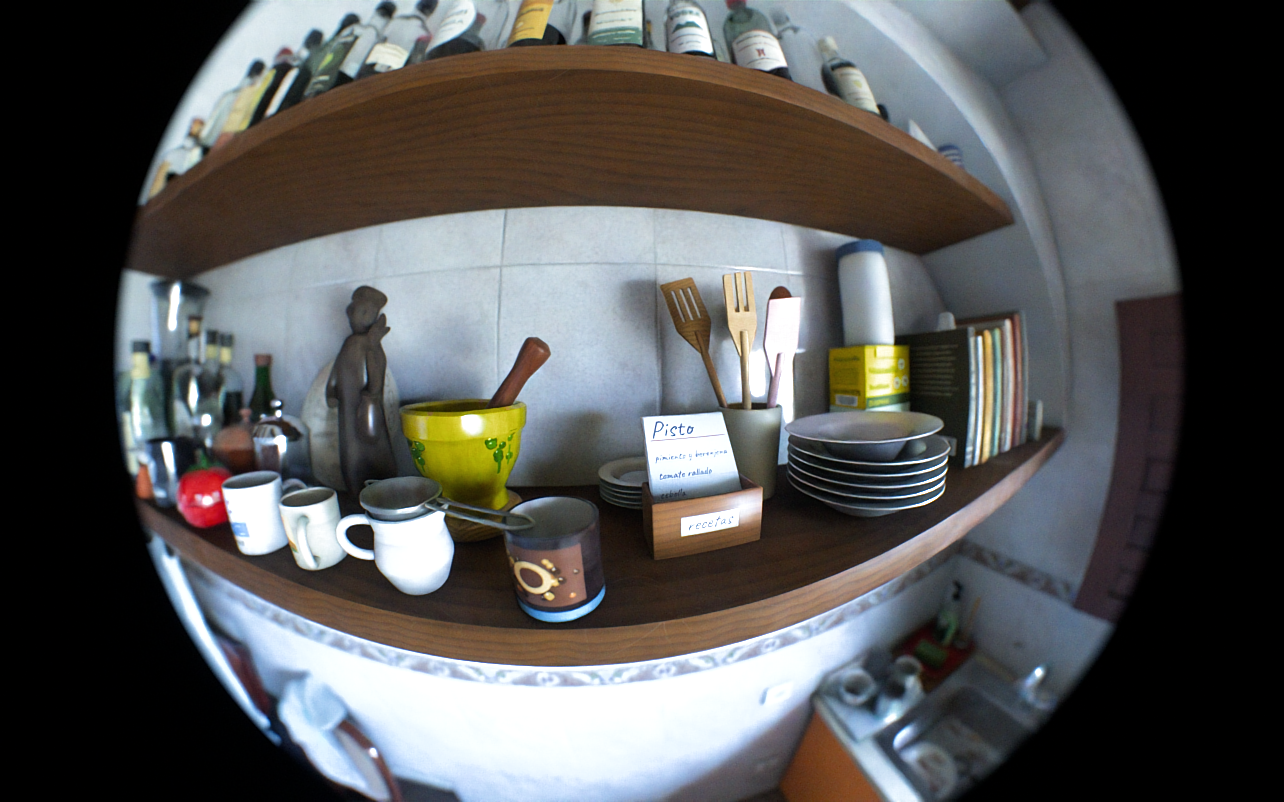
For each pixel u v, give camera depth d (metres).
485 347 0.427
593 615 0.176
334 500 0.181
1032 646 0.255
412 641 0.135
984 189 0.303
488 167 0.323
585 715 0.418
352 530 0.222
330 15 0.182
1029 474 0.273
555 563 0.164
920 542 0.213
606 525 0.320
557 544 0.166
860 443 0.254
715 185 0.406
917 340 0.435
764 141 0.299
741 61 0.264
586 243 0.457
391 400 0.371
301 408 0.356
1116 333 0.230
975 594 0.508
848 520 0.278
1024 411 0.343
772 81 0.227
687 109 0.256
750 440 0.360
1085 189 0.243
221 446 0.161
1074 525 0.281
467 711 0.371
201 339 0.283
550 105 0.238
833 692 0.468
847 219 0.473
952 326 0.367
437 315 0.415
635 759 0.427
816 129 0.265
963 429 0.338
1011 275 0.394
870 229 0.499
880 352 0.420
